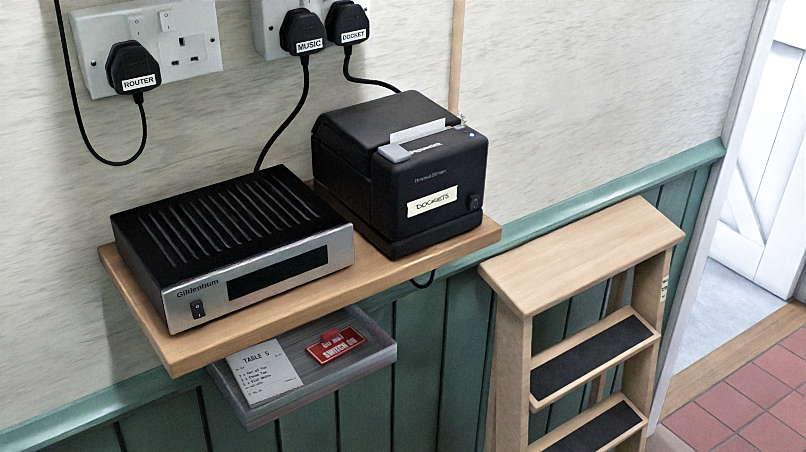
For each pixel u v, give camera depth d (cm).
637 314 157.8
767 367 246.9
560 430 160.6
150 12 76.8
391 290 121.7
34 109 78.1
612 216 146.1
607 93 134.5
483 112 117.9
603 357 148.1
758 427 225.5
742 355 251.4
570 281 131.8
